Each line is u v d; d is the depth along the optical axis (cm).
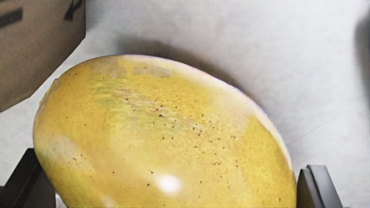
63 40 13.9
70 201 13.0
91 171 12.2
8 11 10.2
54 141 12.8
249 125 12.9
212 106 12.7
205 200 12.0
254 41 15.8
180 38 16.1
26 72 11.8
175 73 13.3
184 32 15.9
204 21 15.7
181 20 15.8
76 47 15.4
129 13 15.9
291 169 13.8
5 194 12.4
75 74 13.3
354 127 16.7
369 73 15.7
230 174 12.2
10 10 10.3
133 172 12.0
